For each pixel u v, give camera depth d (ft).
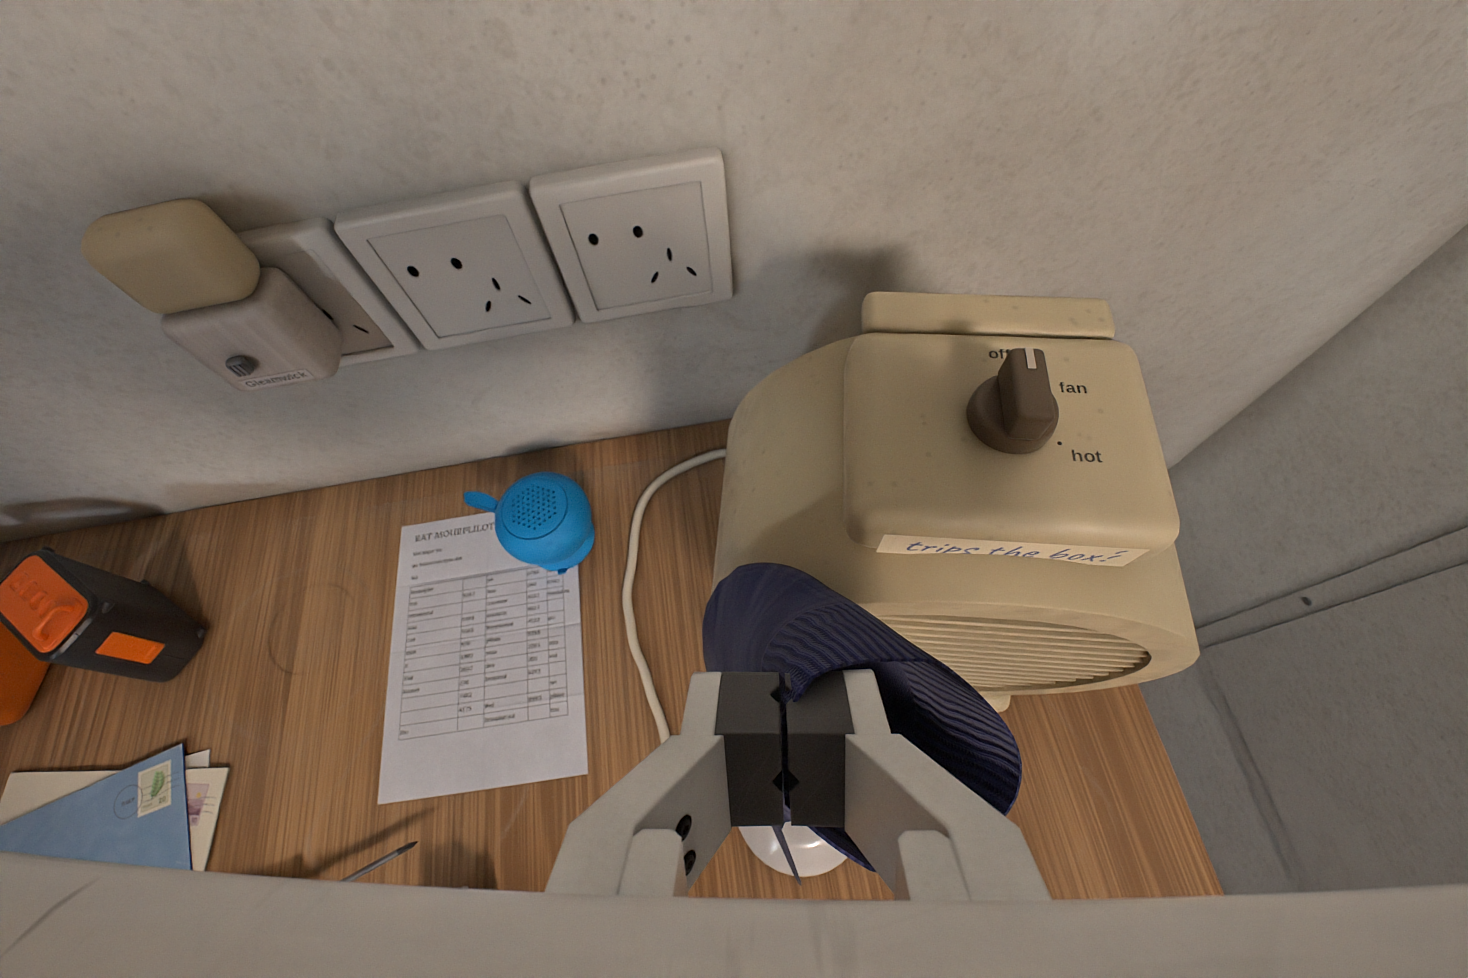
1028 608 0.533
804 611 0.422
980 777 0.395
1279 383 1.696
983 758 0.397
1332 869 1.714
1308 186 1.038
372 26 0.635
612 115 0.765
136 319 0.923
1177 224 1.081
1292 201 1.066
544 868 1.046
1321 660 1.677
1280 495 1.751
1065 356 0.582
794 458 0.692
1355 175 1.028
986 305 0.626
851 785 0.273
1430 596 1.363
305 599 1.311
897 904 0.168
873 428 0.563
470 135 0.759
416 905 0.174
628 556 1.284
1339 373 1.518
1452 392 1.267
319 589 1.319
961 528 0.522
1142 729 1.071
